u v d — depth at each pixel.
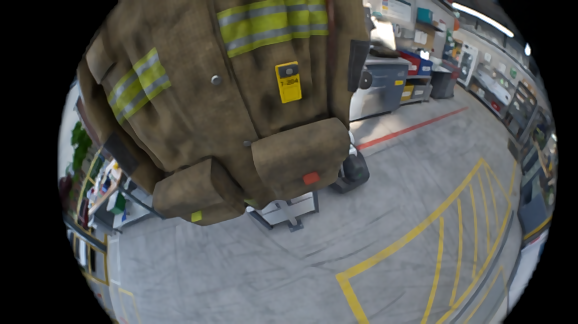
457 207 1.117
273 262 1.086
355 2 0.139
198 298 0.814
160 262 0.975
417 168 1.494
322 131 0.279
